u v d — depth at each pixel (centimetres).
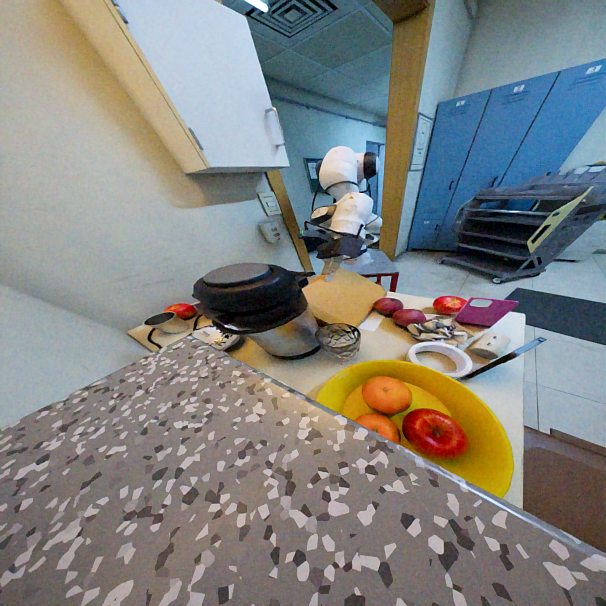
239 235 75.9
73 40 35.1
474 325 46.5
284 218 87.2
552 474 37.1
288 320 28.5
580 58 125.7
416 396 33.4
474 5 120.0
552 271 180.0
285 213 86.0
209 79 41.4
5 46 31.3
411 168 160.3
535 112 129.6
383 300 51.6
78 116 38.8
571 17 116.9
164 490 6.0
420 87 118.3
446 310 49.4
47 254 43.7
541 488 35.7
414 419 26.1
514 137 142.3
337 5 126.0
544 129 133.6
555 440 42.0
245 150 52.7
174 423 7.8
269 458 6.4
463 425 28.3
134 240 53.6
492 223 182.5
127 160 46.2
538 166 149.0
